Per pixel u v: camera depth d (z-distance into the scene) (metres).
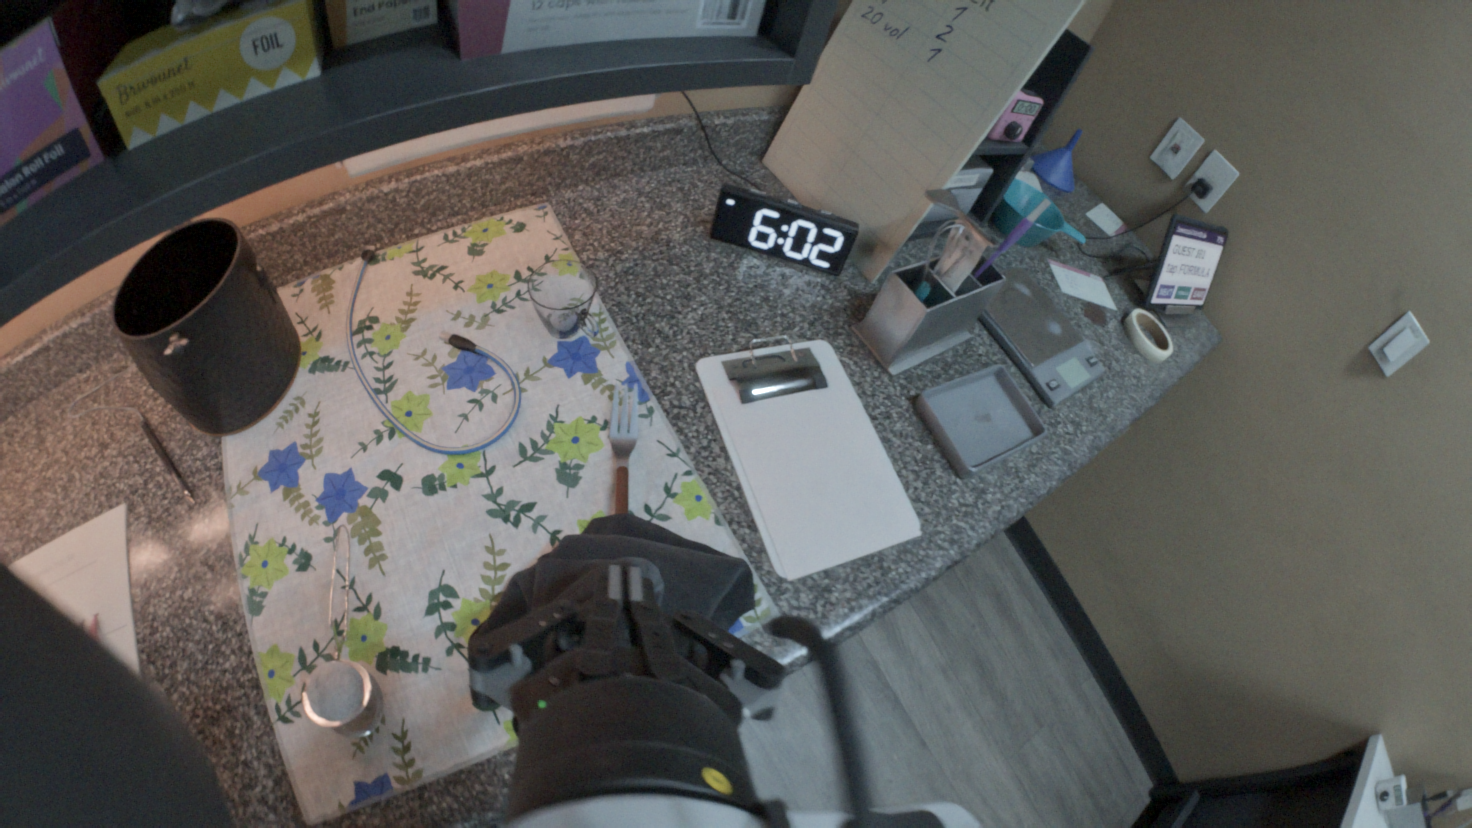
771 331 0.602
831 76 0.631
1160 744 1.262
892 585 0.484
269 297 0.391
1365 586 0.683
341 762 0.315
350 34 0.257
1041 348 0.666
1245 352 0.853
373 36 0.269
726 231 0.642
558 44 0.286
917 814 0.122
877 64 0.577
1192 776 1.163
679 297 0.599
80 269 0.160
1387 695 0.624
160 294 0.354
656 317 0.579
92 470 0.344
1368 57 0.406
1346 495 0.709
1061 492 1.414
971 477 0.563
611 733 0.135
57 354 0.341
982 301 0.600
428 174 0.531
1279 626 0.890
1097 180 1.015
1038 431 0.603
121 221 0.164
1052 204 0.816
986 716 1.337
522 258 0.583
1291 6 0.484
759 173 0.749
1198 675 1.120
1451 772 0.426
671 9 0.298
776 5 0.321
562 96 0.278
